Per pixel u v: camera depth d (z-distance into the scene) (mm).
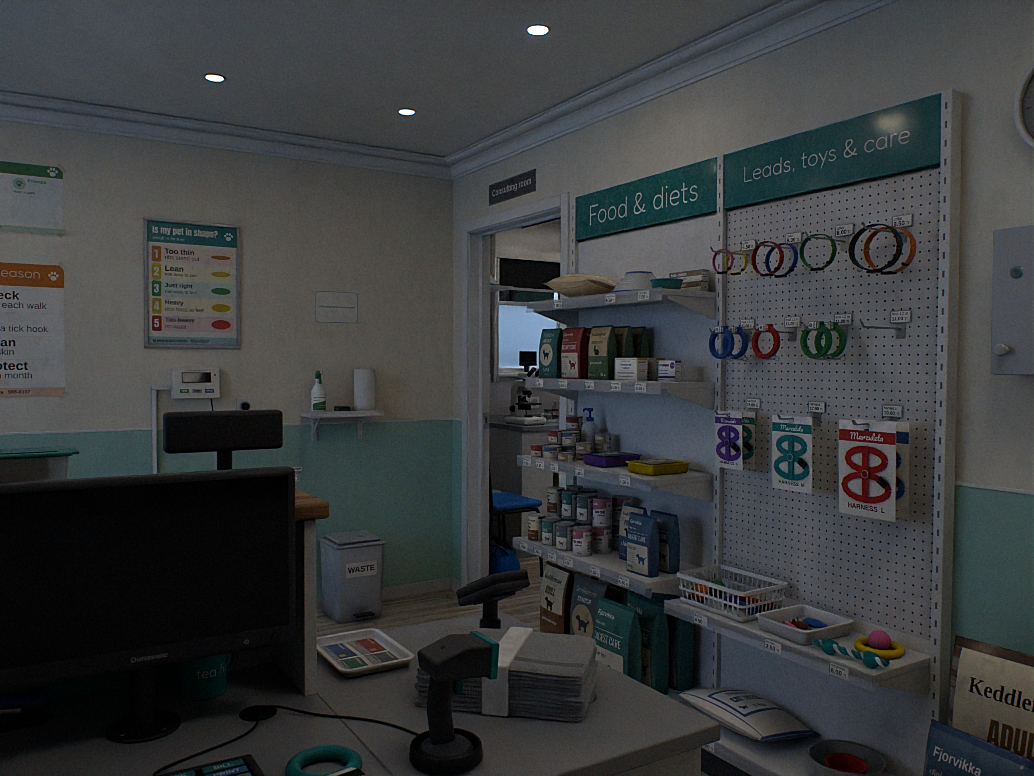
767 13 2658
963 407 2222
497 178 4319
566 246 3772
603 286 3215
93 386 3796
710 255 2961
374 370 4398
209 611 1271
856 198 2447
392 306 4569
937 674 2227
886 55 2403
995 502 2146
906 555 2323
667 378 2935
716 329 2753
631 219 3309
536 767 1179
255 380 4186
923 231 2268
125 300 3857
